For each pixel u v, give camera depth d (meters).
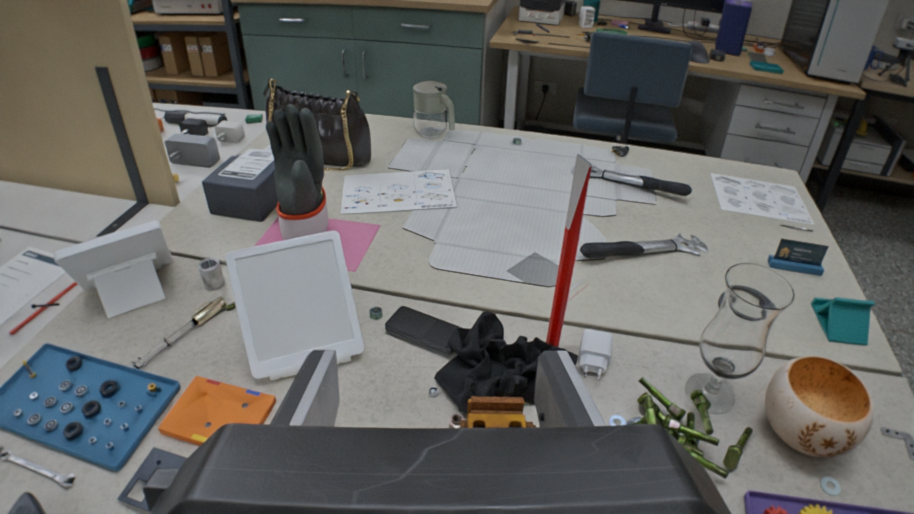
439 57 2.348
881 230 2.454
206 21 2.460
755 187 1.163
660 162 1.242
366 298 0.852
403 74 2.432
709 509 0.091
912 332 1.882
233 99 3.093
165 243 0.819
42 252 0.960
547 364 0.165
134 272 0.812
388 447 0.104
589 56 2.046
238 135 1.323
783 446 0.637
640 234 1.005
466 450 0.103
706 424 0.625
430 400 0.698
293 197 0.874
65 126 1.033
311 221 0.937
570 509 0.090
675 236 1.003
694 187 1.154
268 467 0.097
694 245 0.973
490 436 0.108
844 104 2.552
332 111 1.124
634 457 0.101
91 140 1.039
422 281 0.888
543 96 2.944
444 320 0.793
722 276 0.909
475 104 2.440
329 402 0.162
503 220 1.028
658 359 0.758
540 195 1.103
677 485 0.094
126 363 0.728
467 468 0.099
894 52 2.343
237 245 0.956
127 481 0.584
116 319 0.798
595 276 0.905
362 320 0.813
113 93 0.953
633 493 0.092
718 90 2.390
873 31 1.794
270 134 0.889
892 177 2.362
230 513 0.087
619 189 1.131
